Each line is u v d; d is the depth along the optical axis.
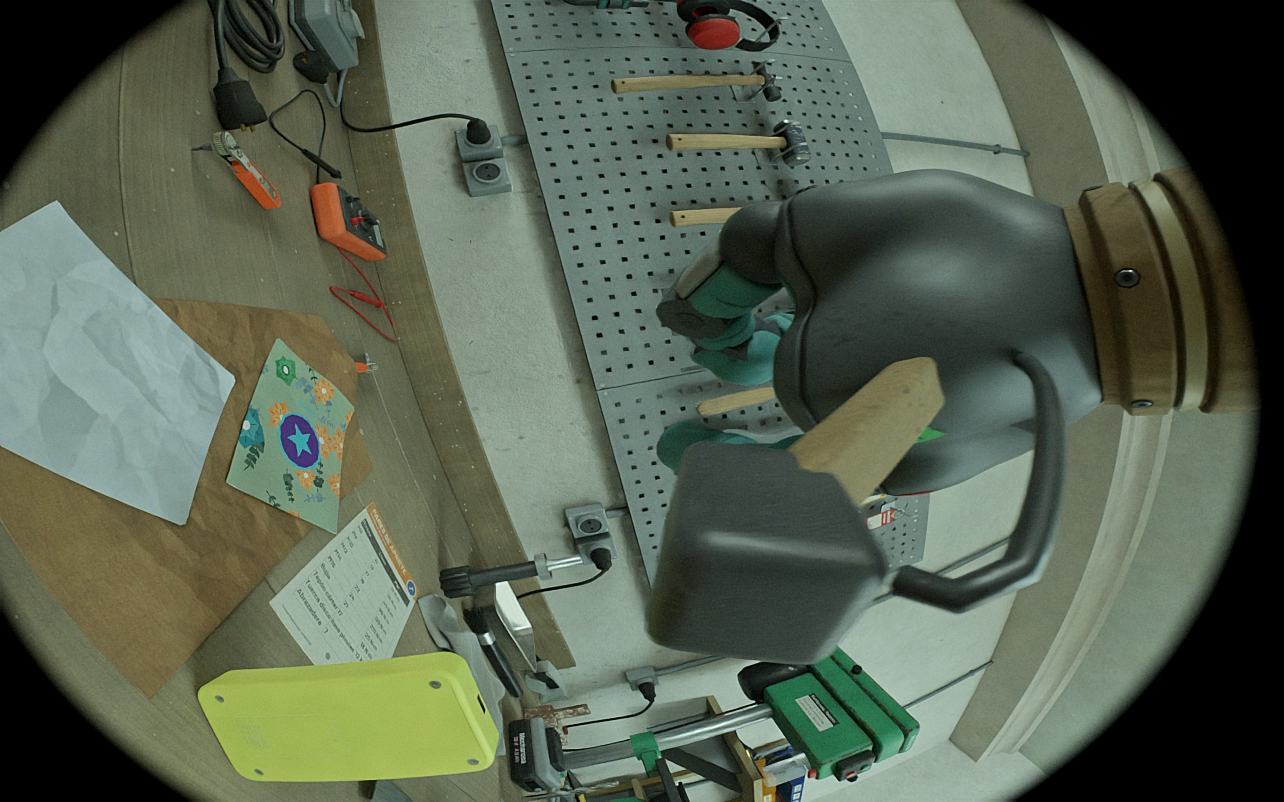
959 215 0.065
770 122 0.692
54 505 0.106
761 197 0.720
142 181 0.174
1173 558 0.801
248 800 0.112
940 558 1.077
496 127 0.629
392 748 0.133
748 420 0.803
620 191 0.678
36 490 0.100
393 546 0.423
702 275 0.106
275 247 0.338
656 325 0.736
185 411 0.197
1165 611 0.796
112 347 0.153
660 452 0.170
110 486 0.135
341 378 0.393
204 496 0.195
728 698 1.047
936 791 1.243
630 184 0.678
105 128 0.139
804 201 0.078
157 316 0.186
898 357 0.065
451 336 0.726
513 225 0.705
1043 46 0.618
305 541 0.277
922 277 0.066
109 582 0.117
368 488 0.418
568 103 0.629
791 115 0.695
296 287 0.370
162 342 0.188
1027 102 0.762
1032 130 0.798
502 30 0.574
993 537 1.117
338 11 0.374
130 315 0.166
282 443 0.289
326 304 0.434
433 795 0.245
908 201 0.069
